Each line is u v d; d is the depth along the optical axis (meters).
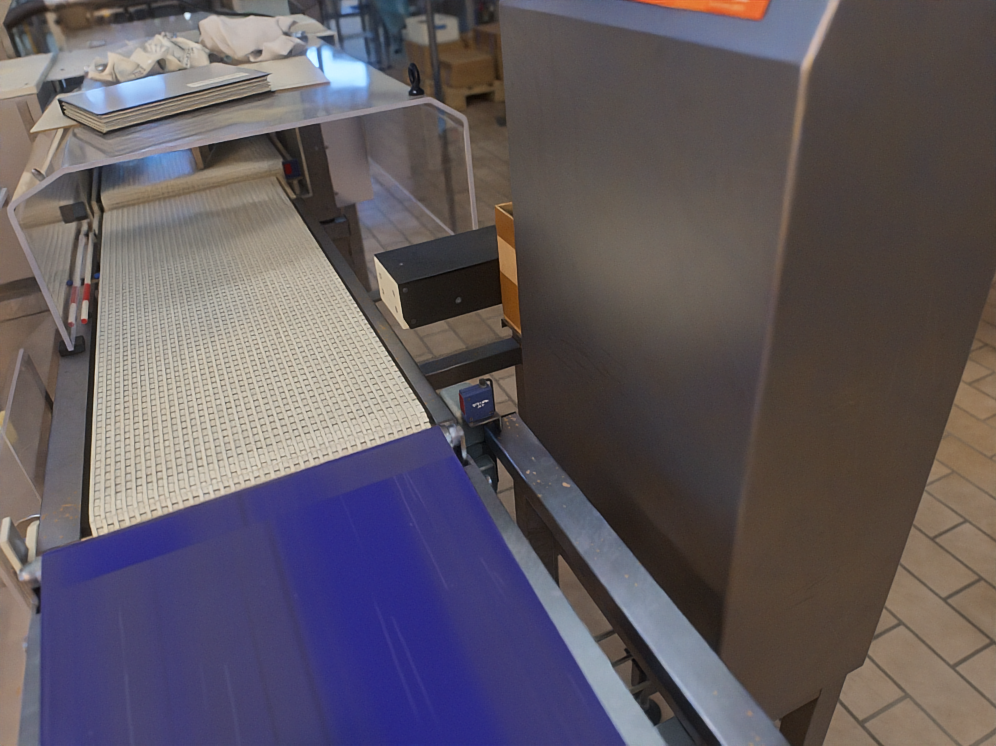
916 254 0.483
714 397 0.534
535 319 0.810
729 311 0.489
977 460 1.913
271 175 1.505
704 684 0.505
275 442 0.734
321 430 0.745
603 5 0.527
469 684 0.479
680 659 0.523
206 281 1.074
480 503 0.600
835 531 0.620
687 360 0.553
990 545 1.673
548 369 0.817
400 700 0.472
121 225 1.306
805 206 0.418
